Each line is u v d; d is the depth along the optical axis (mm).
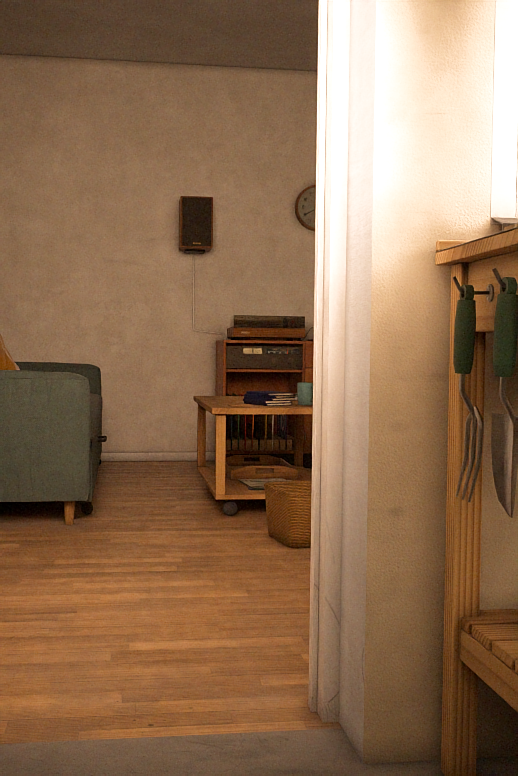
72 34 5199
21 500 3602
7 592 2657
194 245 5558
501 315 1225
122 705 1828
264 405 4038
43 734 1687
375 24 1529
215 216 5789
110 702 1843
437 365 1569
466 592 1505
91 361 5723
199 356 5815
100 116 5664
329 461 1735
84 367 5564
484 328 1412
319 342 1773
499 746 1616
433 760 1599
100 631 2303
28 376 3589
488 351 1580
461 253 1419
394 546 1573
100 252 5701
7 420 3572
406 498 1572
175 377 5800
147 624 2366
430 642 1590
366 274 1577
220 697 1876
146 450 5796
